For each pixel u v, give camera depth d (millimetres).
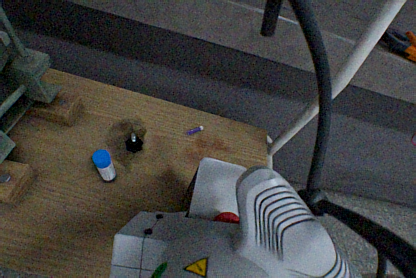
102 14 508
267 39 445
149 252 138
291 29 421
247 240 102
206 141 507
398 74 477
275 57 479
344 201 1238
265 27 90
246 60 573
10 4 509
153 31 532
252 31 434
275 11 84
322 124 110
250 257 101
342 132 784
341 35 427
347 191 1240
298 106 697
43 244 329
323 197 110
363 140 811
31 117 434
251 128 563
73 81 506
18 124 419
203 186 245
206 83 659
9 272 731
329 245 100
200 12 414
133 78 675
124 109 499
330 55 458
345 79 336
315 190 112
